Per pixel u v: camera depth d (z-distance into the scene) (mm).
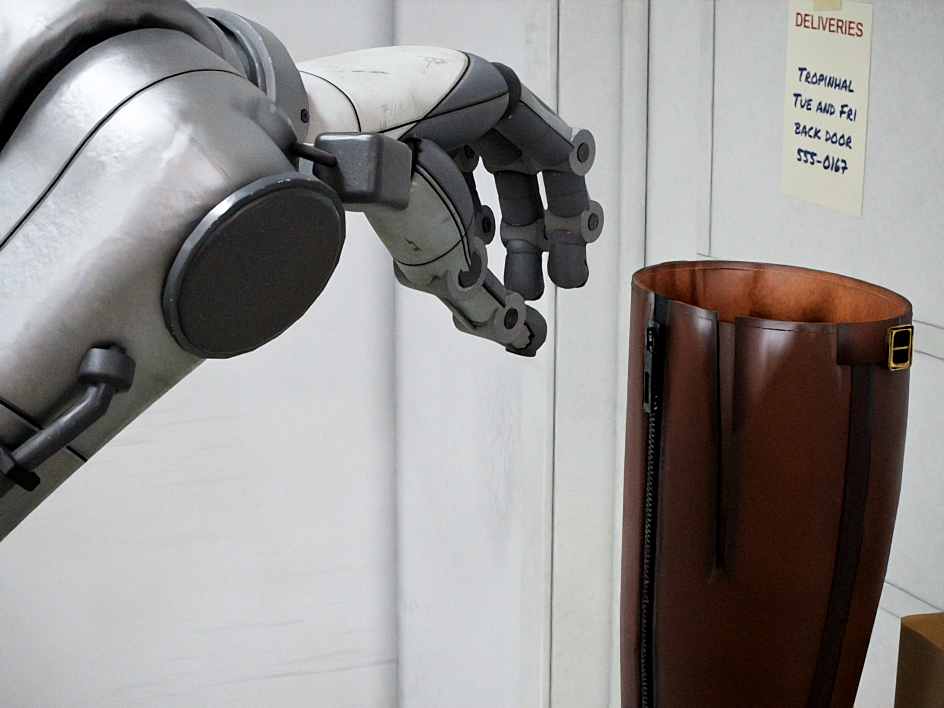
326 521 2740
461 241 595
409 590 2753
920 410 1746
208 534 2672
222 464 2660
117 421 437
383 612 2806
